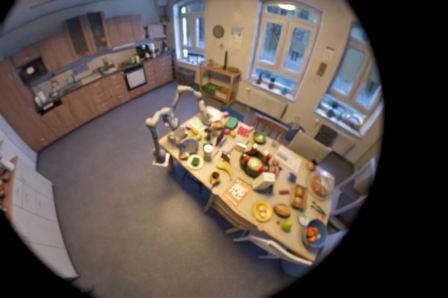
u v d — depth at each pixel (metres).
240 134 1.373
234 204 0.831
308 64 1.669
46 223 0.859
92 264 0.805
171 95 3.509
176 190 1.620
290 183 0.873
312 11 1.172
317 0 0.926
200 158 1.168
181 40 3.703
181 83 3.978
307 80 1.668
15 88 1.309
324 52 1.249
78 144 2.286
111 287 0.633
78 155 2.073
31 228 0.602
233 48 2.473
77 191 1.538
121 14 2.545
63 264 0.600
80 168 1.861
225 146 1.270
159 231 1.214
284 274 0.607
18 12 0.723
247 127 1.449
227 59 2.722
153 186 1.672
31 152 1.804
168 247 1.069
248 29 2.025
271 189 0.872
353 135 1.236
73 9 1.775
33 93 1.765
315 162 0.901
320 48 1.273
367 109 1.003
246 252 0.936
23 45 1.377
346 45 0.992
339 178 1.257
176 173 1.819
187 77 3.585
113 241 1.078
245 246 0.992
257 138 1.301
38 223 0.742
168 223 1.289
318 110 1.746
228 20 2.198
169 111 1.070
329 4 0.824
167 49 4.010
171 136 1.411
